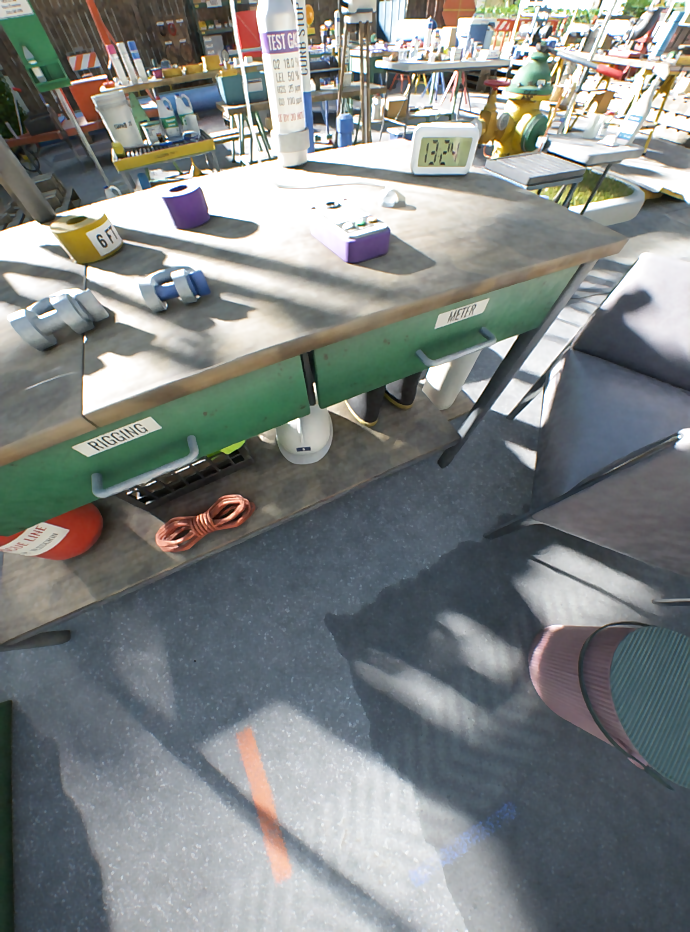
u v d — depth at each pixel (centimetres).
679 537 55.4
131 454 35.5
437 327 41.1
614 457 65.3
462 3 627.2
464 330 44.6
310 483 89.8
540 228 42.5
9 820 68.6
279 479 90.9
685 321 65.5
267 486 89.9
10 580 78.2
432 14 665.6
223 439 41.2
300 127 55.2
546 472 75.1
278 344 30.8
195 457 36.3
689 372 70.7
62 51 501.1
